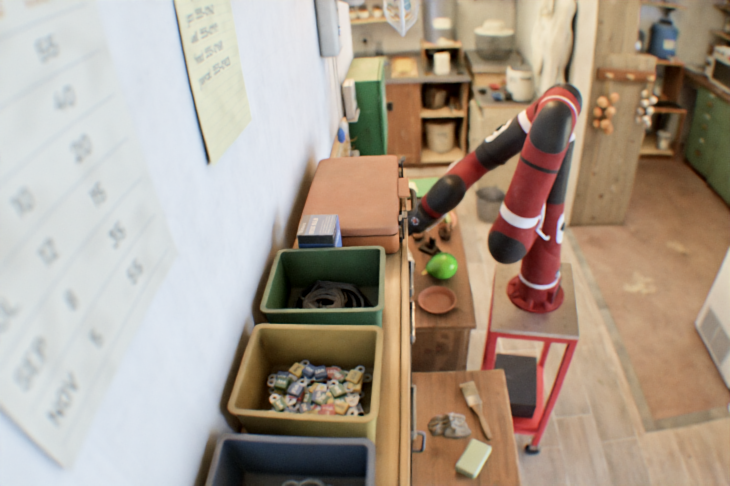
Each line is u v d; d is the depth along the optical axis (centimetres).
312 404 51.9
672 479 160.6
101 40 26.9
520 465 182.2
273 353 57.7
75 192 25.3
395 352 60.1
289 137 81.4
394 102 375.4
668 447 174.1
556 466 178.7
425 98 390.0
